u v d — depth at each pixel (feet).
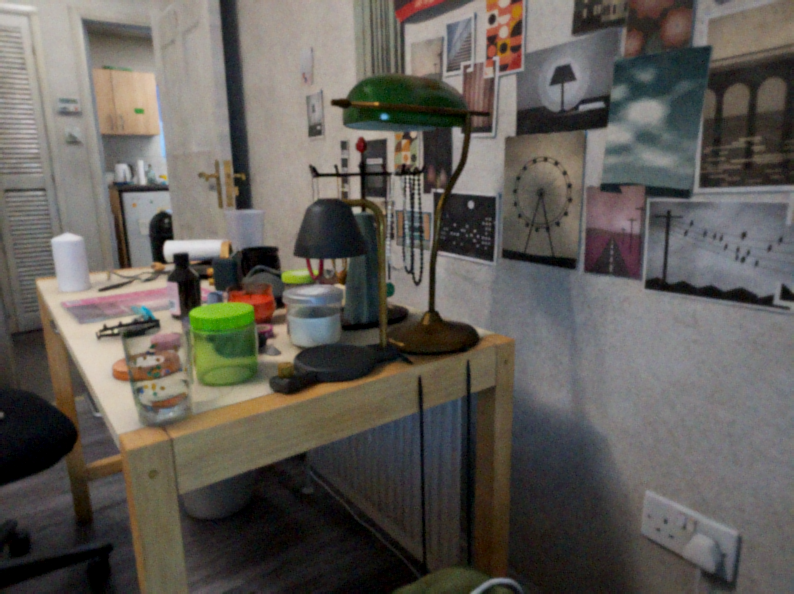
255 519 5.437
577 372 3.323
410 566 4.737
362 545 5.038
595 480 3.333
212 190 6.867
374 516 4.675
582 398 3.321
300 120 5.639
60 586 4.593
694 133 2.573
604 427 3.226
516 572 4.016
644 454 3.041
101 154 12.563
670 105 2.641
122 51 18.384
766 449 2.534
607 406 3.188
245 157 6.933
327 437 2.357
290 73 5.662
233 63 6.800
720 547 2.743
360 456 4.717
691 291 2.696
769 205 2.373
